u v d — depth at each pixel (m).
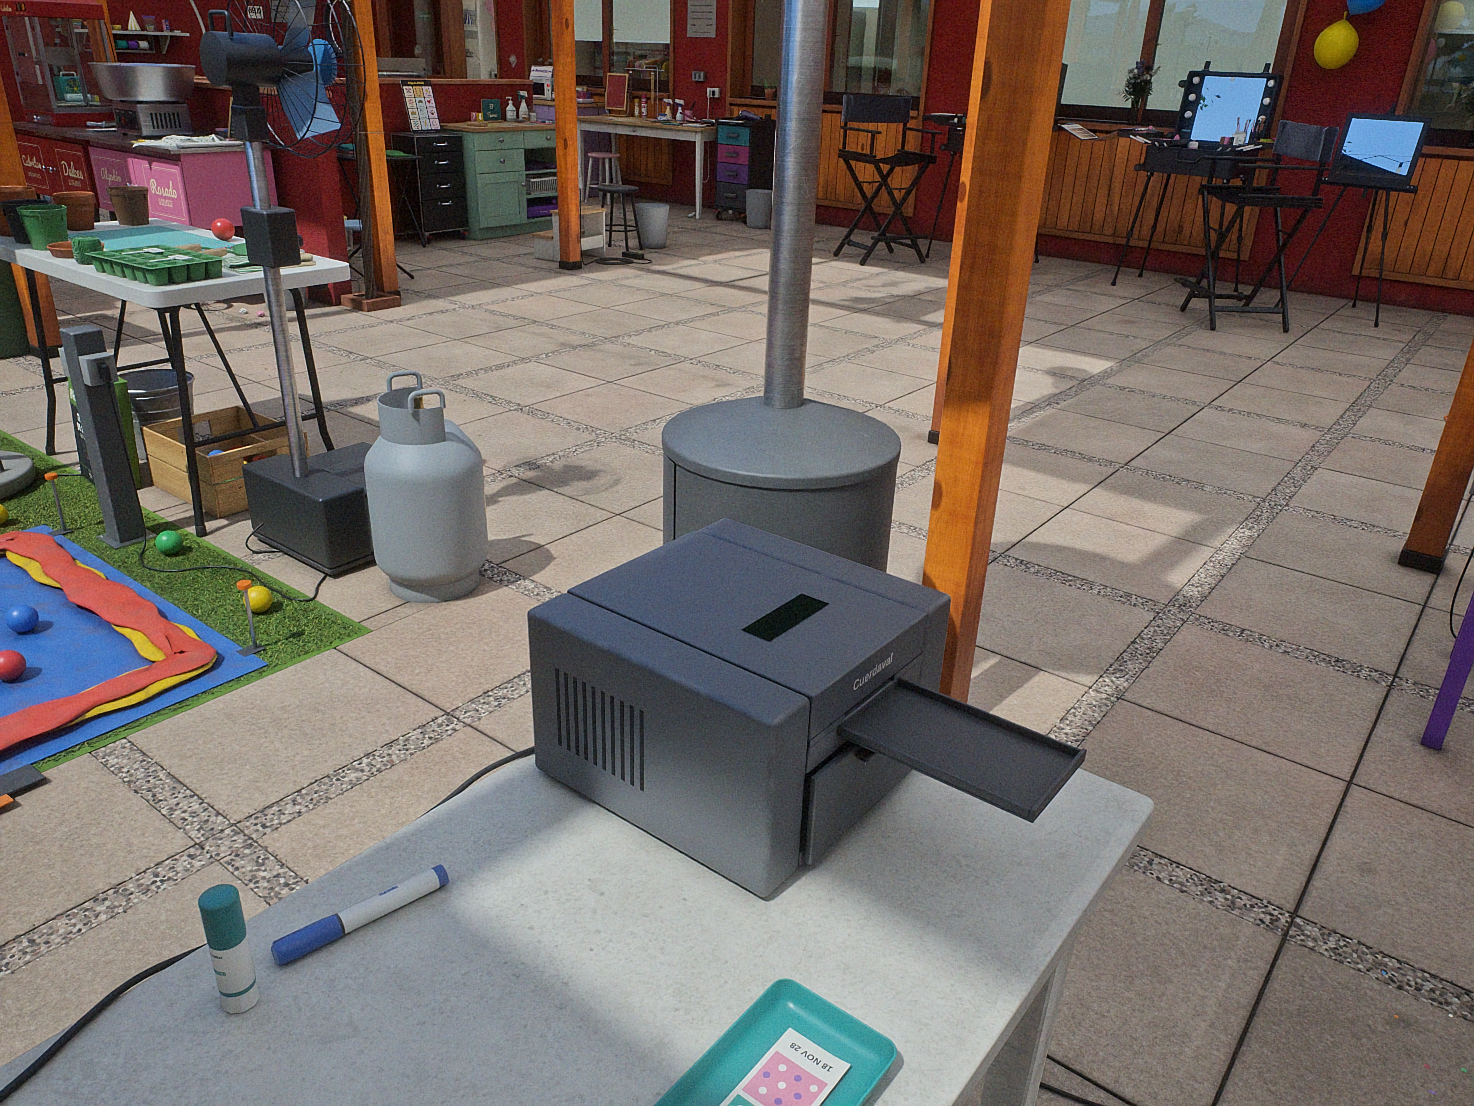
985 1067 0.747
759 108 9.552
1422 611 3.040
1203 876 1.993
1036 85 1.782
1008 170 1.851
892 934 0.835
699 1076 0.702
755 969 0.798
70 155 6.117
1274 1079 1.597
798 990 0.762
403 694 2.450
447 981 0.777
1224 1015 1.701
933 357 5.402
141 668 2.472
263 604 2.741
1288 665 2.716
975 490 2.088
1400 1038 1.673
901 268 7.675
